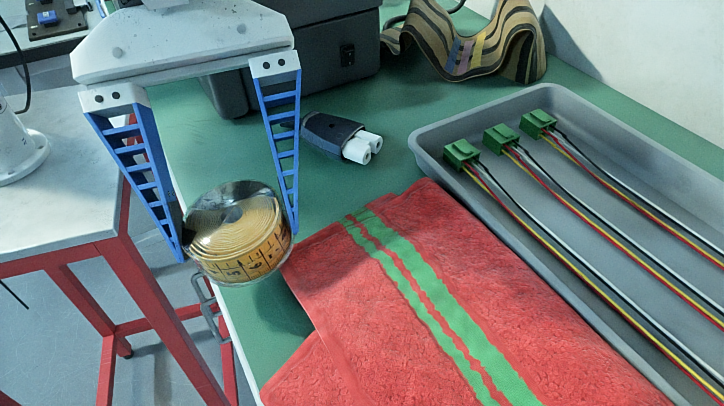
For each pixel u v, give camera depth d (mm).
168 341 752
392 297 289
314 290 300
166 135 472
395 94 512
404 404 240
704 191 365
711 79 425
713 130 439
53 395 1263
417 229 340
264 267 297
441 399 243
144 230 1675
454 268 306
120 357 1333
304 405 264
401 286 295
